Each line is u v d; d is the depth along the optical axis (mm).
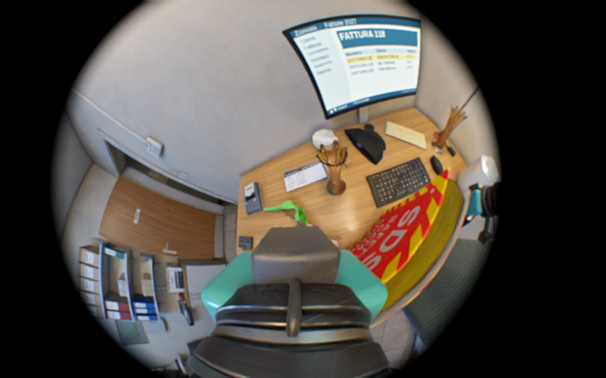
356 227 290
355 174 361
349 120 428
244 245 501
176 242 970
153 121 269
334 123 456
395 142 274
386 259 66
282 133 515
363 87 176
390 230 116
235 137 507
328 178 419
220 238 1660
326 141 417
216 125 425
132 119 173
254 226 538
